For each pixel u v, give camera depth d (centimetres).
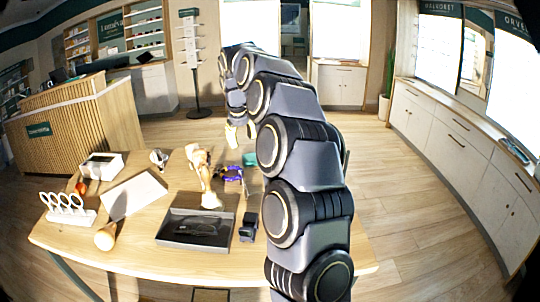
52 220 57.8
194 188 78.9
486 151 116.9
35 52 282.7
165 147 261.9
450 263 106.1
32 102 149.4
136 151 103.0
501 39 90.4
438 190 173.7
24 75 256.4
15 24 179.4
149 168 90.1
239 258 54.2
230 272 50.5
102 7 277.3
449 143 167.1
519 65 76.0
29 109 153.6
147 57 308.9
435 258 113.9
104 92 166.9
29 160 184.8
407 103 237.9
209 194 66.9
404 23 220.4
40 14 241.5
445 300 83.7
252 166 90.1
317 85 328.1
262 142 19.2
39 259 104.4
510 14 61.9
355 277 53.8
